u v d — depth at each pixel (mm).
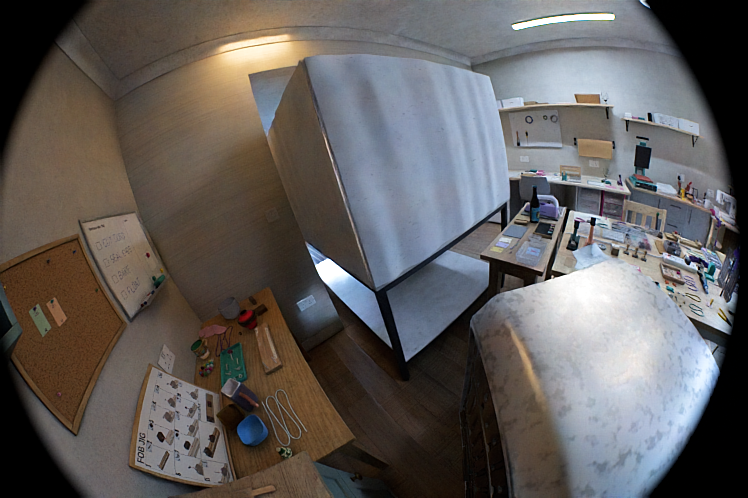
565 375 232
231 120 1040
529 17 718
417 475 669
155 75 593
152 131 746
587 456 84
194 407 458
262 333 928
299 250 1532
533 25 827
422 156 833
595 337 248
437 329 1317
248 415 532
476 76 904
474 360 562
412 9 934
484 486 286
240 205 1227
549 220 1097
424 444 829
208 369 762
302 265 1570
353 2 793
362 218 753
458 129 912
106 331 307
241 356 791
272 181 1308
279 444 431
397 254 885
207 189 1078
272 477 253
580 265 668
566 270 691
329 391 1325
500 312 447
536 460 148
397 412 1067
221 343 933
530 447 177
